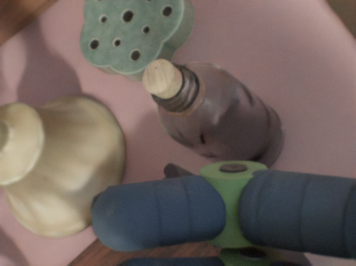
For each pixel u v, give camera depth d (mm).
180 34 485
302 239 175
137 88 500
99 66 498
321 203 171
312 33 458
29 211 491
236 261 182
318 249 174
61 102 509
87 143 481
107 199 179
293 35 463
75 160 474
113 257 349
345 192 170
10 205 510
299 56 458
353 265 415
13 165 455
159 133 485
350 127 435
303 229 173
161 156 481
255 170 186
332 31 453
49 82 532
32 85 537
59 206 482
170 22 482
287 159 446
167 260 181
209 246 331
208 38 487
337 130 437
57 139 466
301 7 465
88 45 504
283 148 448
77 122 486
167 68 371
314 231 172
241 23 480
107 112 501
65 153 469
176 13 481
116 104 504
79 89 519
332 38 452
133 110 498
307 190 174
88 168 479
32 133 456
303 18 463
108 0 506
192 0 499
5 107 469
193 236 182
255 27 475
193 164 470
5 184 461
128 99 501
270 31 470
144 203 178
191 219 180
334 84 445
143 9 492
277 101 457
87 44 504
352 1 1063
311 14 462
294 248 178
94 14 508
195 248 334
